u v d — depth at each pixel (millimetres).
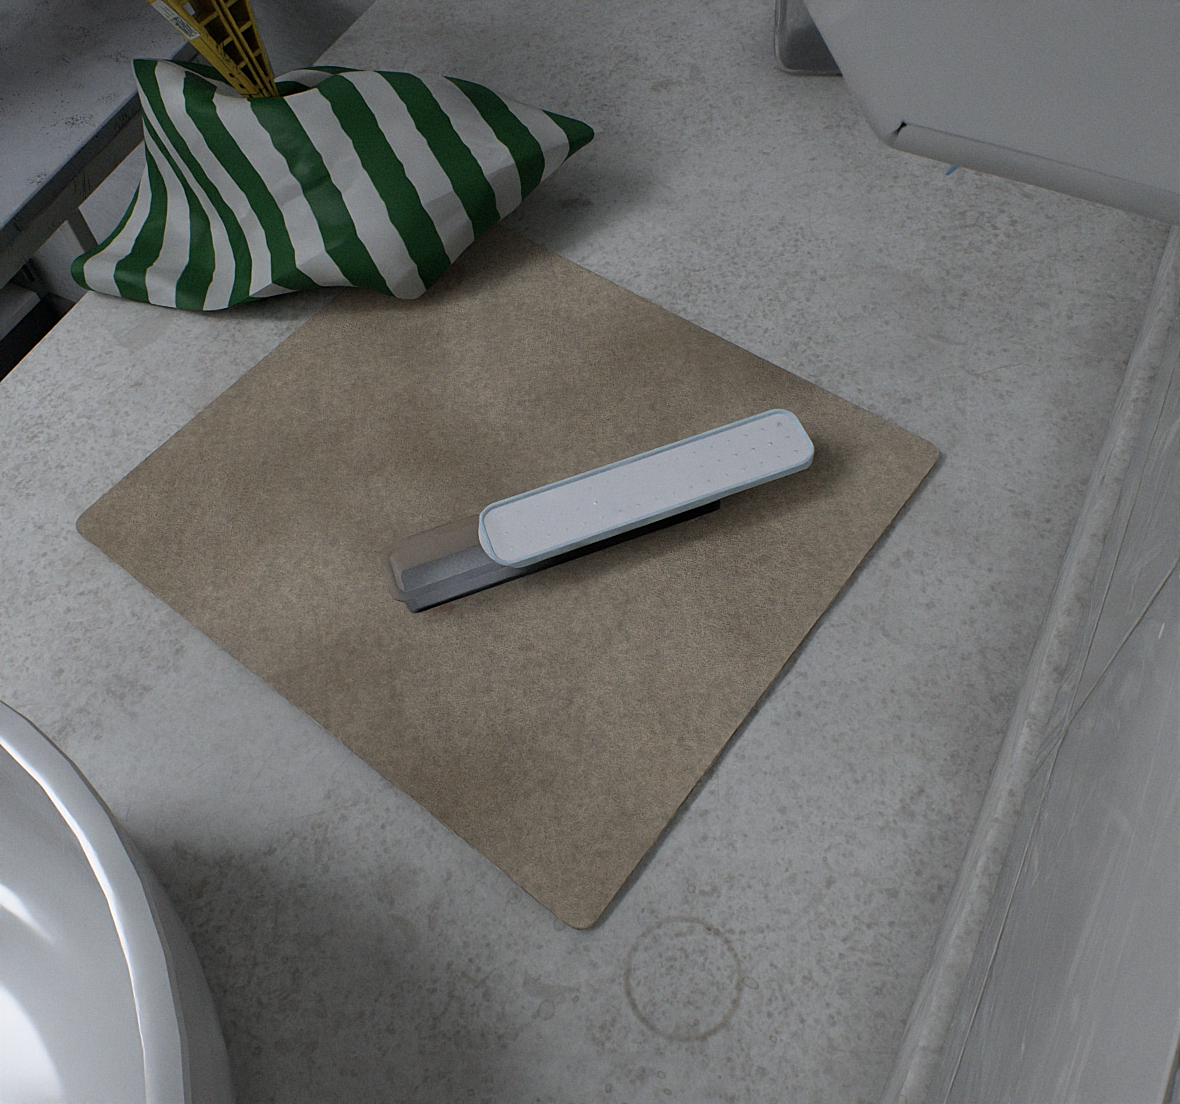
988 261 668
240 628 561
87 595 583
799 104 759
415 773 512
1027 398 610
